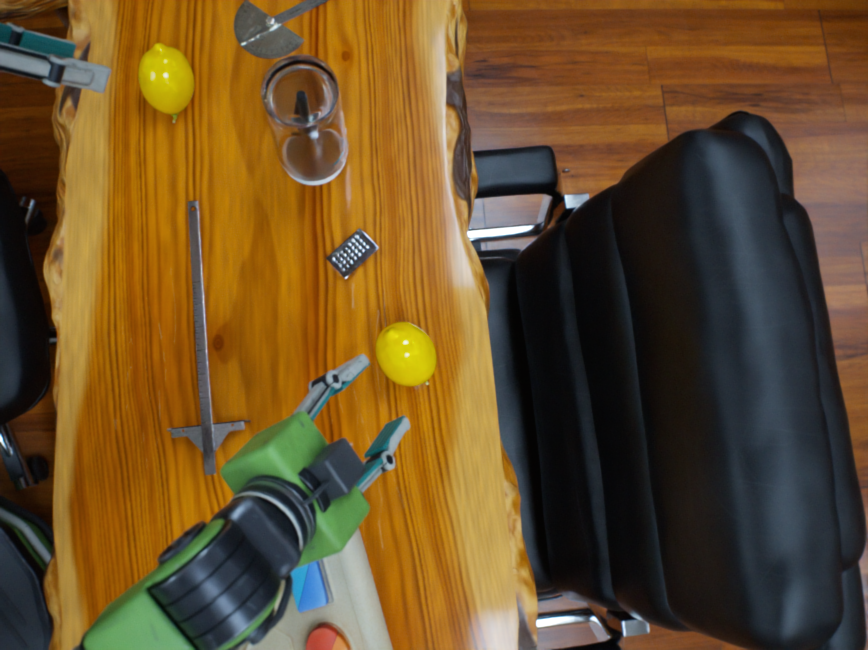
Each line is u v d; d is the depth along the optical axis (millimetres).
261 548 519
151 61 821
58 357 832
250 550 495
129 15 904
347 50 906
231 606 468
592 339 888
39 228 1608
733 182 683
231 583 472
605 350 862
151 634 474
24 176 1650
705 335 681
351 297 855
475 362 848
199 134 881
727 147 689
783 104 1755
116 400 825
